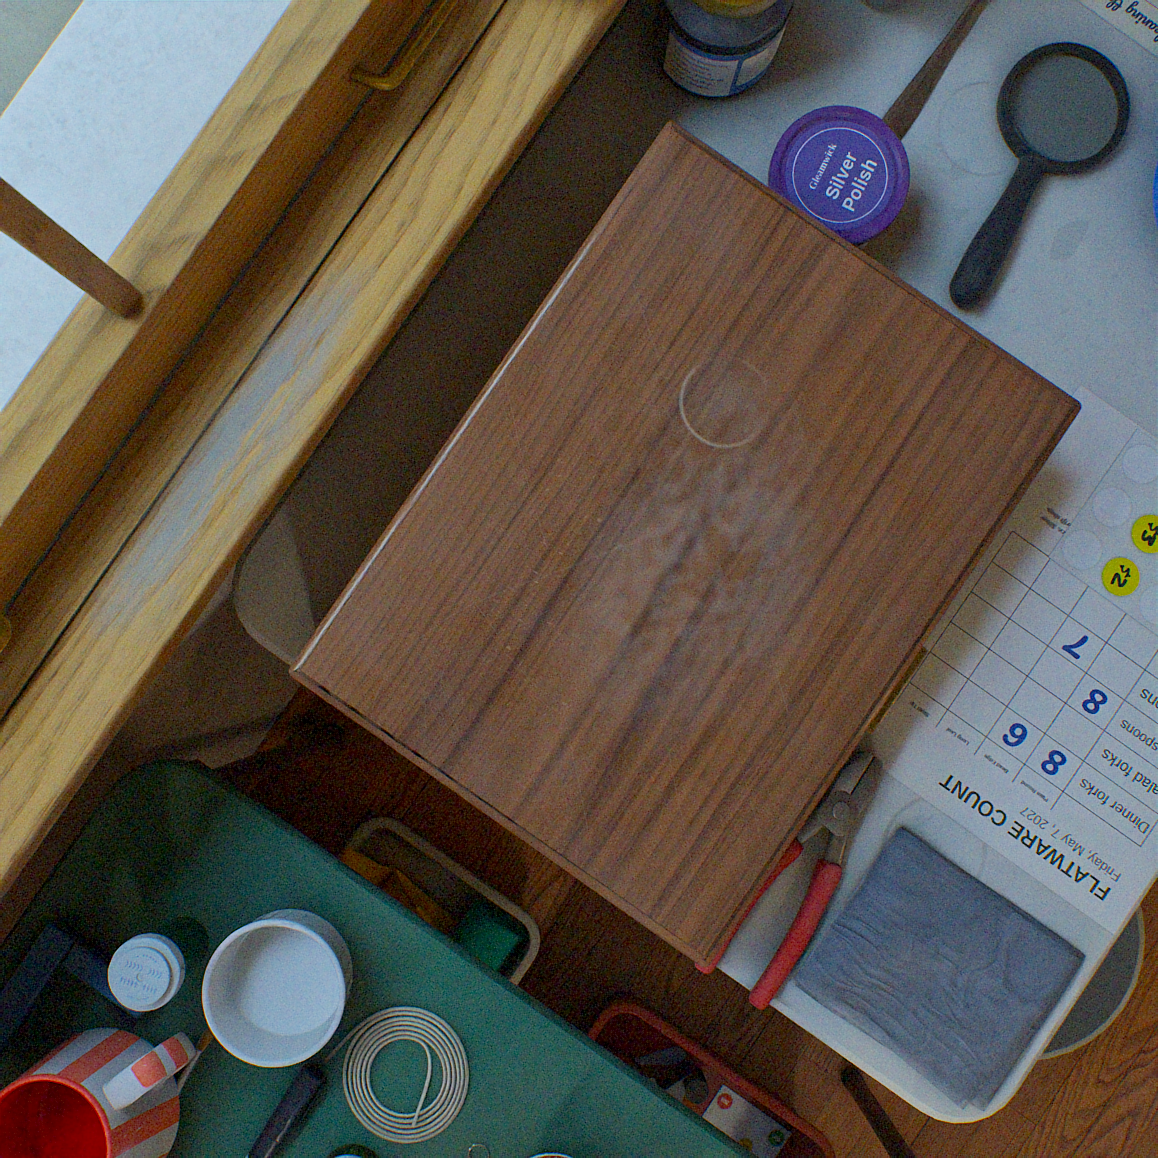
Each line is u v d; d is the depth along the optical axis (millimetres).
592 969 1520
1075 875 793
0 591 635
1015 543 801
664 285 701
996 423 699
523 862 1525
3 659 654
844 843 781
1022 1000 781
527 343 700
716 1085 1513
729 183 704
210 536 657
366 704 691
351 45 613
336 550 799
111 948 818
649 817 689
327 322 662
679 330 700
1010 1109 1516
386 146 666
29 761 652
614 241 702
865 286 702
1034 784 795
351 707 691
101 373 594
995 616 799
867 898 780
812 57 815
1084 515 802
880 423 699
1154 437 805
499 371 701
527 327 703
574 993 1519
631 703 691
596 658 692
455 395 804
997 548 801
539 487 696
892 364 700
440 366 805
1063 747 796
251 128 599
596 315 701
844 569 695
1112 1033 1520
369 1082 813
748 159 811
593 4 670
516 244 808
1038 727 796
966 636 799
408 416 803
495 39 669
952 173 812
